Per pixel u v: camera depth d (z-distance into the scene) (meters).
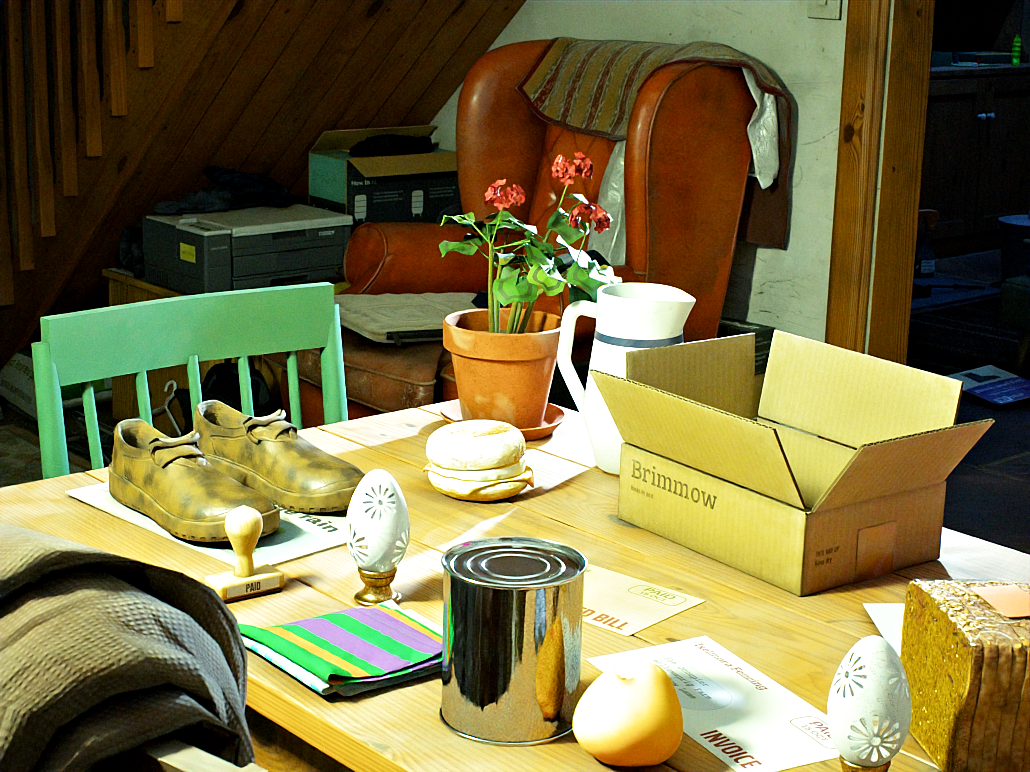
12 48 4.671
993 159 7.569
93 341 1.960
